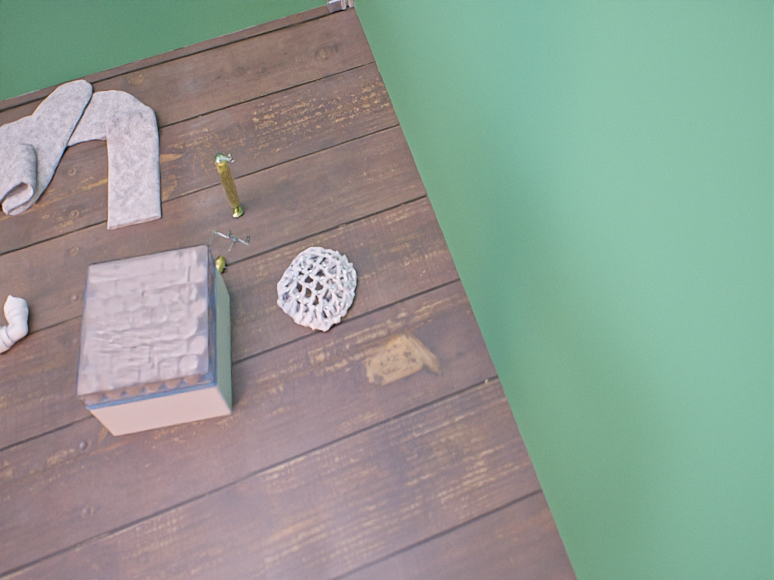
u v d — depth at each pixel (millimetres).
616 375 437
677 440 380
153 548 657
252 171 871
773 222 263
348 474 684
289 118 911
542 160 467
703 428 350
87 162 887
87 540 663
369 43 967
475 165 620
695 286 325
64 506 679
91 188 867
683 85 296
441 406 714
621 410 443
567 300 486
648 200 347
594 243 420
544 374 577
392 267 796
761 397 297
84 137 899
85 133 901
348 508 668
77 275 806
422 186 850
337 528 660
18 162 843
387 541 653
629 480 458
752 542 332
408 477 681
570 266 465
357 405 718
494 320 688
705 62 278
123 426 698
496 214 596
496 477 678
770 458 301
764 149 258
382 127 898
